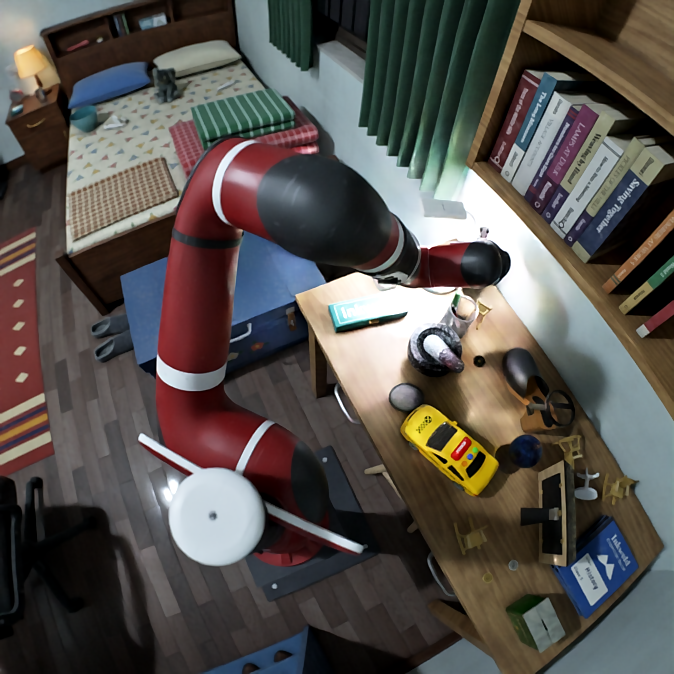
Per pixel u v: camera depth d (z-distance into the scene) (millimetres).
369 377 954
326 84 1578
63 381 1605
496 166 706
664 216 561
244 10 2104
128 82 2015
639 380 755
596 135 477
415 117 1029
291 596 1281
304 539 589
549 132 556
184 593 1241
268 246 1584
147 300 1419
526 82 542
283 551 616
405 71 946
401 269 526
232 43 2471
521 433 907
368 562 1368
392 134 1145
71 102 1914
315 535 319
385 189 1529
